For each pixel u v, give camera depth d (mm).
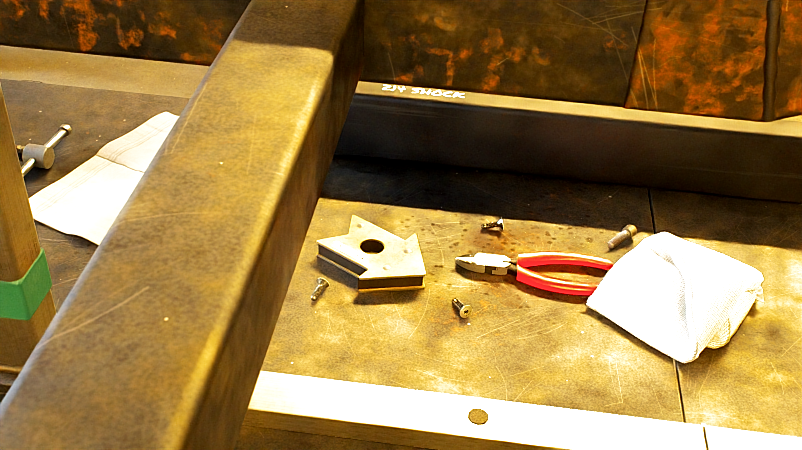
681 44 451
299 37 404
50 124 985
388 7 459
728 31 444
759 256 857
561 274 824
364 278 784
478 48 466
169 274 276
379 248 830
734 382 728
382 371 721
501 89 478
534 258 825
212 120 346
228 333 263
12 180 590
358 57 460
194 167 321
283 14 422
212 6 470
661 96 469
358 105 918
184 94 2987
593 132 903
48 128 978
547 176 941
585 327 771
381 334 754
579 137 908
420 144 936
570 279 819
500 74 473
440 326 764
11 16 488
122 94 1041
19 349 654
